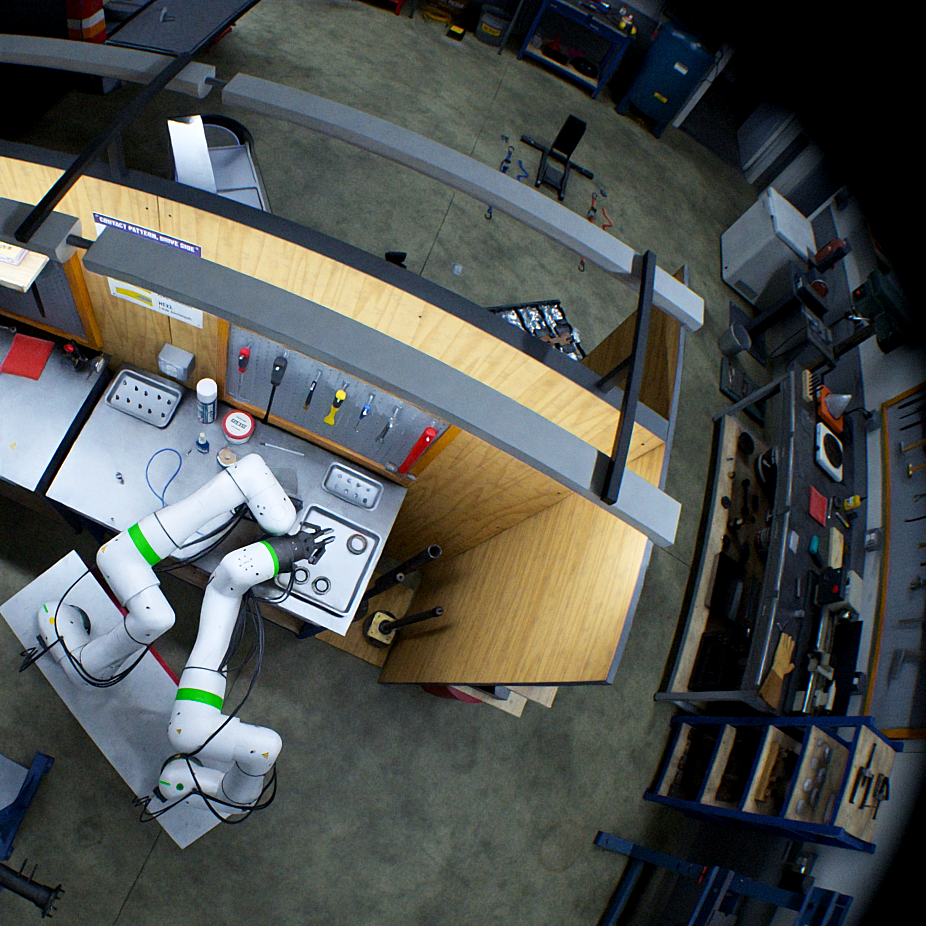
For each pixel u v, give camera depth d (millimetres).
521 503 1903
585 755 2970
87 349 2267
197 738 1633
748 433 3185
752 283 3364
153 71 1188
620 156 3761
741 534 3059
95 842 2820
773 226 2846
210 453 2216
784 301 2986
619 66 3715
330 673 3000
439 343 1367
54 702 2926
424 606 2798
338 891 2821
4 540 3044
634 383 1063
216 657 1740
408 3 4008
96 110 3561
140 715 2221
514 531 2062
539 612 1598
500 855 2870
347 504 2204
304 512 2193
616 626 1177
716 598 2979
